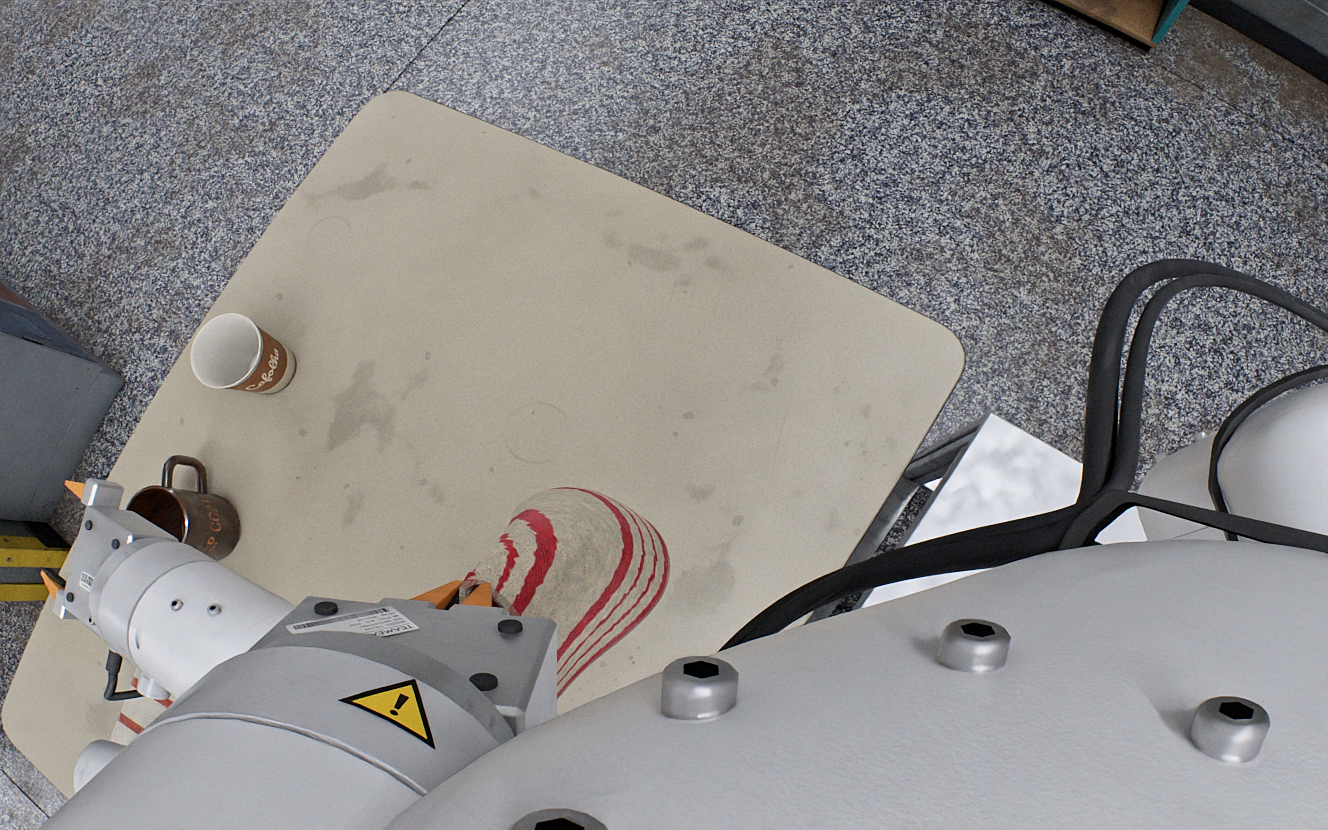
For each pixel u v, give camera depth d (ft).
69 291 5.605
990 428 2.849
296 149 5.620
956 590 0.242
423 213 2.703
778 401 2.466
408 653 0.502
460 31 5.700
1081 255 4.929
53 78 6.180
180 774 0.310
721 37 5.478
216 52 5.947
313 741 0.366
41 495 5.033
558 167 2.691
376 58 5.726
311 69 5.775
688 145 5.315
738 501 2.416
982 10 5.366
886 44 5.360
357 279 2.677
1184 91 5.106
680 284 2.567
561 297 2.594
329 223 2.734
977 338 4.884
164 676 1.041
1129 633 0.179
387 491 2.517
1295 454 0.633
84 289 5.589
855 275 5.033
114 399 5.356
